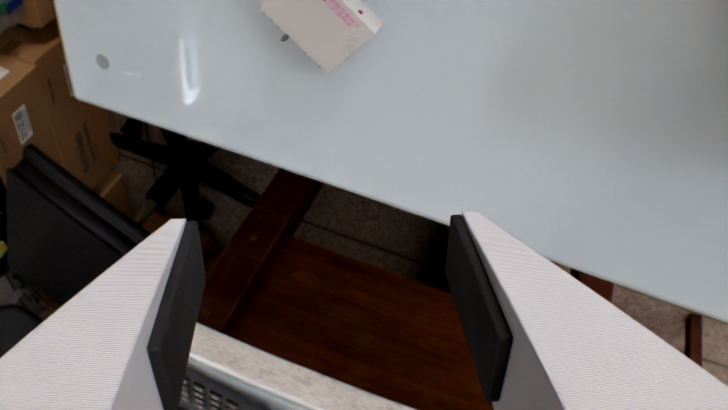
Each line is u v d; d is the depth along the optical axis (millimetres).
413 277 1641
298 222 943
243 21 310
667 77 246
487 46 272
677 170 277
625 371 62
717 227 289
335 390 634
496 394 80
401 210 1478
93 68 377
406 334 807
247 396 668
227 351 651
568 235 333
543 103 282
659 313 1400
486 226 97
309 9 271
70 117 1456
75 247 1060
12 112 1231
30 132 1320
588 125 280
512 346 75
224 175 1467
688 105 251
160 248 88
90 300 74
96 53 366
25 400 56
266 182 1584
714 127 252
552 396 61
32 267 1228
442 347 799
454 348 800
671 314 1387
